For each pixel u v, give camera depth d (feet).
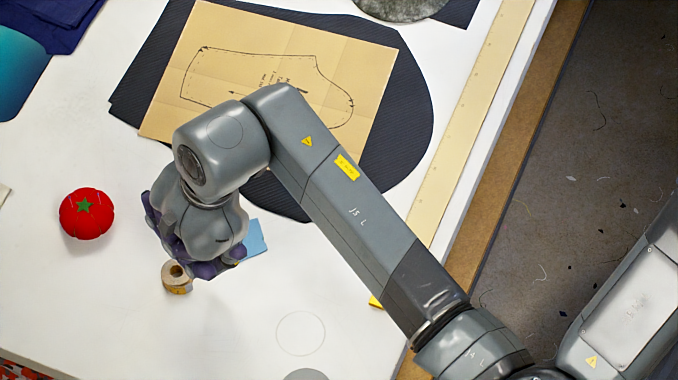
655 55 10.538
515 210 9.984
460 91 6.887
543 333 9.570
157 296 6.429
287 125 5.481
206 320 6.374
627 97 10.380
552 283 9.732
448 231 6.554
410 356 8.797
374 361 6.276
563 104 10.362
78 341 6.337
